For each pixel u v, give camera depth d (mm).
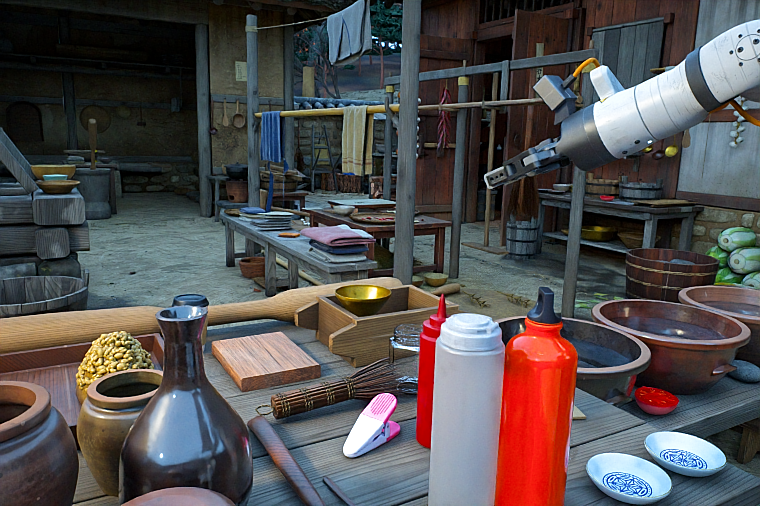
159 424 545
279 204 7477
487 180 810
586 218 5498
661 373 1582
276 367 987
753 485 726
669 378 1580
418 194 6778
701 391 1621
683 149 4646
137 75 8632
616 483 711
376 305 1098
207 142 6906
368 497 680
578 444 815
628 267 3837
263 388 962
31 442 494
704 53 614
